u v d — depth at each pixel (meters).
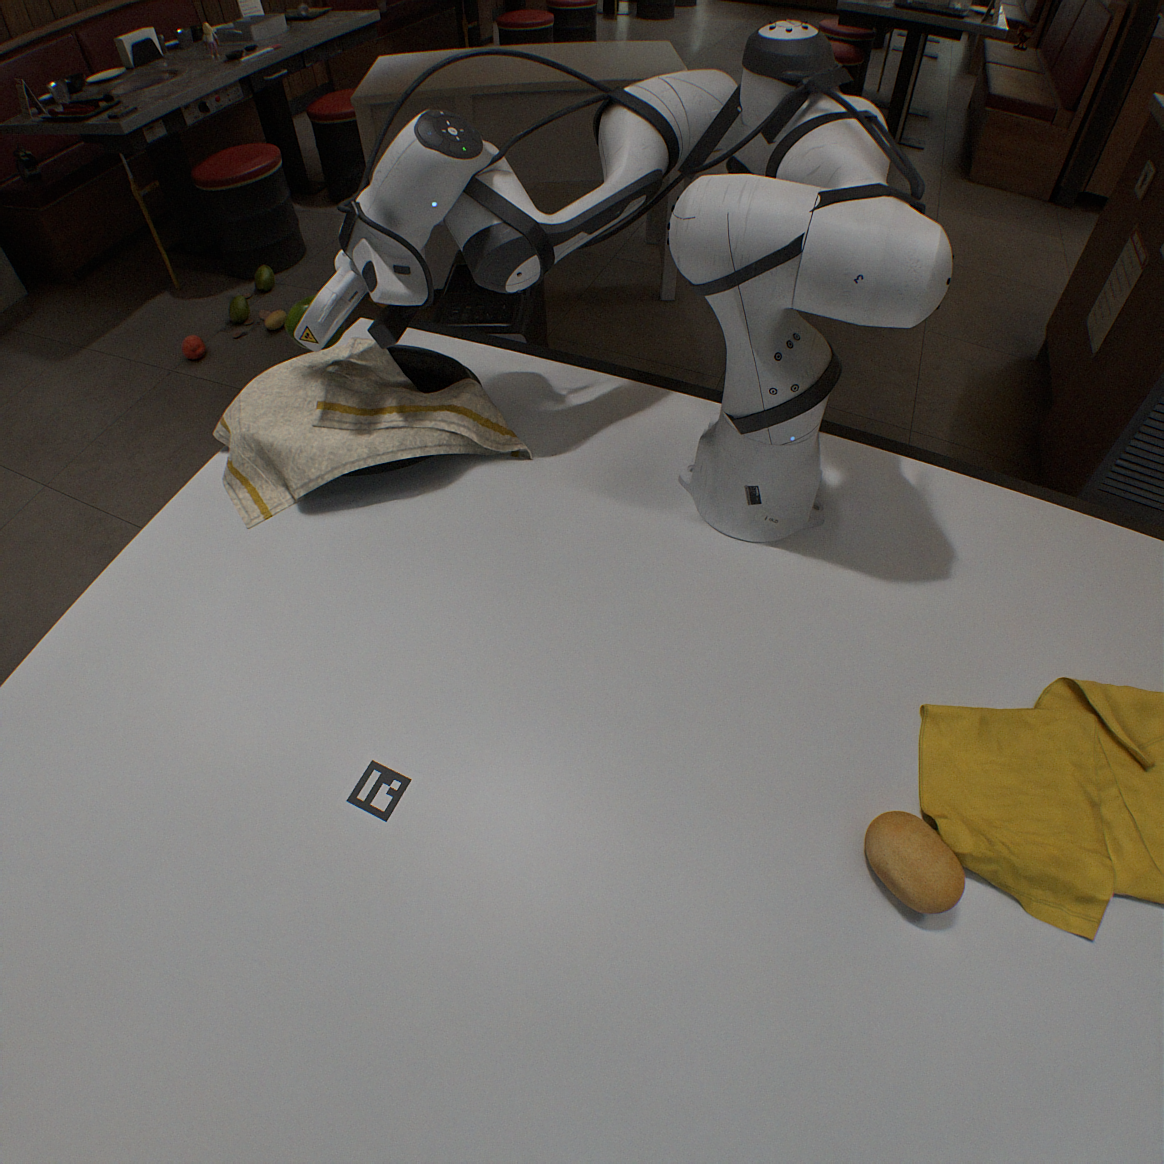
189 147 2.971
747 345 0.637
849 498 0.859
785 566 0.795
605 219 0.750
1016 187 3.112
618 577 0.789
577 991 0.533
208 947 0.548
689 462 0.886
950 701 0.685
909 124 3.722
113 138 2.000
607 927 0.564
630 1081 0.490
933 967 0.532
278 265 2.618
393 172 0.633
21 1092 0.464
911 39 3.074
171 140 2.422
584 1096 0.484
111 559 1.737
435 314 1.623
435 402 0.859
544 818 0.623
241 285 2.598
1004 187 3.139
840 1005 0.519
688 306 2.397
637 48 2.043
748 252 0.566
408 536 0.831
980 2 2.880
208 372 2.237
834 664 0.716
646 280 2.510
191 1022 0.509
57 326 2.509
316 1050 0.501
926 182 3.160
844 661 0.717
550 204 2.935
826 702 0.689
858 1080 0.483
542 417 0.958
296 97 3.909
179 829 0.612
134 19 2.728
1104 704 0.657
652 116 0.732
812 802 0.627
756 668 0.715
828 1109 0.472
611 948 0.554
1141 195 1.525
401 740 0.671
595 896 0.580
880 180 0.568
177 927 0.557
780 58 0.680
